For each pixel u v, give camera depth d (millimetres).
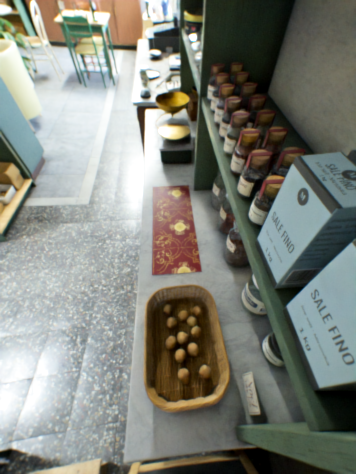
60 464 1173
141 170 2711
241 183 431
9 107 2247
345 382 208
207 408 566
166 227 932
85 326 1550
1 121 2122
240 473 927
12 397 1331
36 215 2203
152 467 1018
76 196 2389
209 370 583
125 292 1701
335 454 199
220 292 750
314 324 242
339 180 225
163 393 576
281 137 441
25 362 1430
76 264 1857
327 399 253
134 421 551
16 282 1759
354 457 179
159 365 617
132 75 4666
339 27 492
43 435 1236
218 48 691
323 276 223
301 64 610
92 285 1738
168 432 540
